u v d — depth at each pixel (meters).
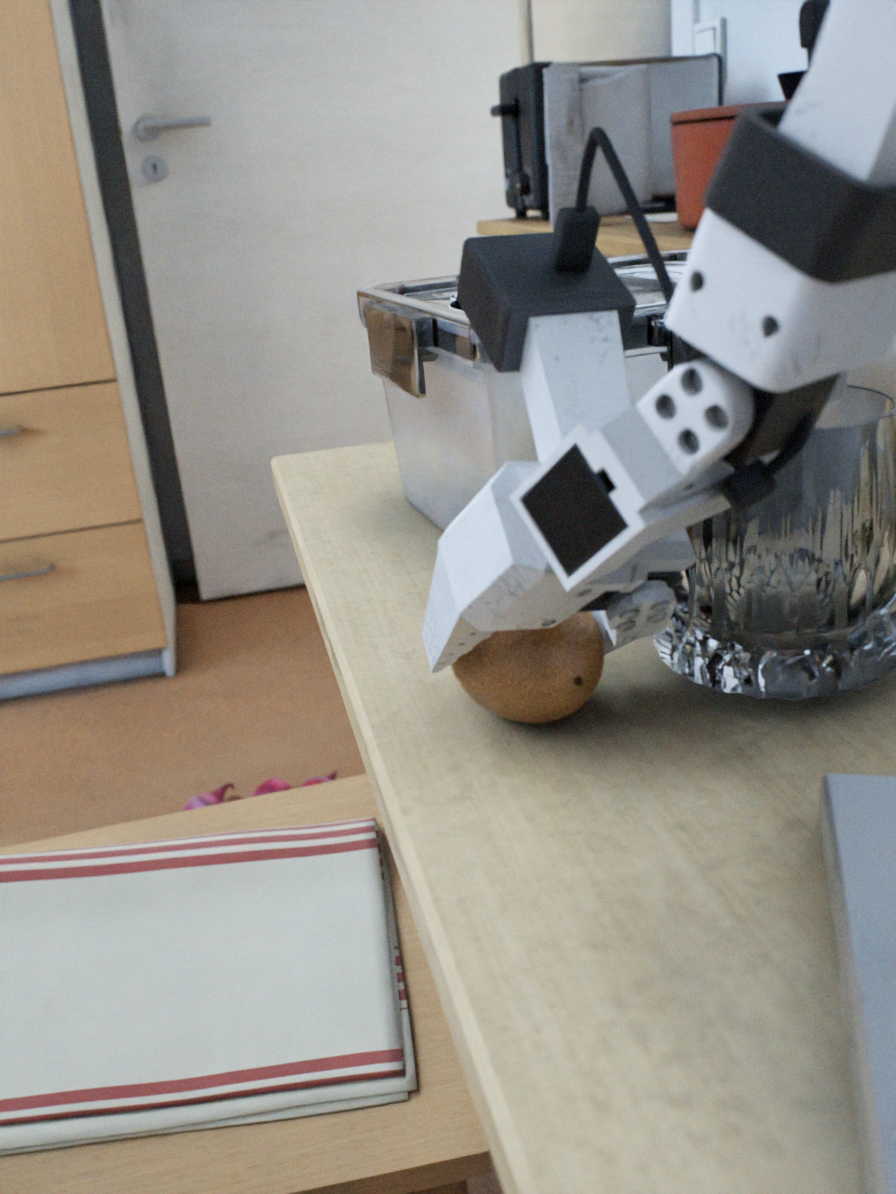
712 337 0.235
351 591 0.522
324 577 0.543
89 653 2.120
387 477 0.706
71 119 1.806
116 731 1.994
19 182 1.800
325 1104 0.591
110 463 2.001
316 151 2.269
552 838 0.321
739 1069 0.234
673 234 0.999
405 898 0.759
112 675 2.199
